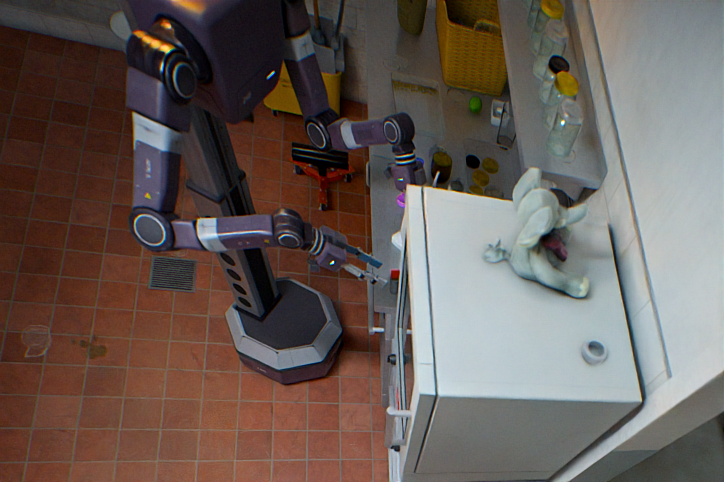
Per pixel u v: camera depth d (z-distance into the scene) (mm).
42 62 2457
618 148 1288
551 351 1116
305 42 1265
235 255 1760
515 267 1131
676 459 2915
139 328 2217
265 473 2195
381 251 1677
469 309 1082
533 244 1043
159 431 2117
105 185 2367
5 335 2048
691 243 1019
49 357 2073
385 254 1678
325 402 2376
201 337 2289
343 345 2405
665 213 1104
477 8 2090
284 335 2142
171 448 2110
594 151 1413
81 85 2483
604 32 1355
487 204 1189
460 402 1041
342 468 2304
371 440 2389
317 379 2397
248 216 1144
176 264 2353
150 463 2068
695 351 1015
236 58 1087
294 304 2200
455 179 1874
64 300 2157
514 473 1648
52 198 2273
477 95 2048
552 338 1128
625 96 1257
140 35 959
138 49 955
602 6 1363
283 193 2649
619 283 1304
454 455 1389
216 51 1028
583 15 1472
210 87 1096
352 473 2312
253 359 2148
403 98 1917
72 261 2216
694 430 3025
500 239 1169
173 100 1016
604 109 1360
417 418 1105
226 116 1179
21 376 2020
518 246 1089
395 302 1634
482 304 1097
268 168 2668
